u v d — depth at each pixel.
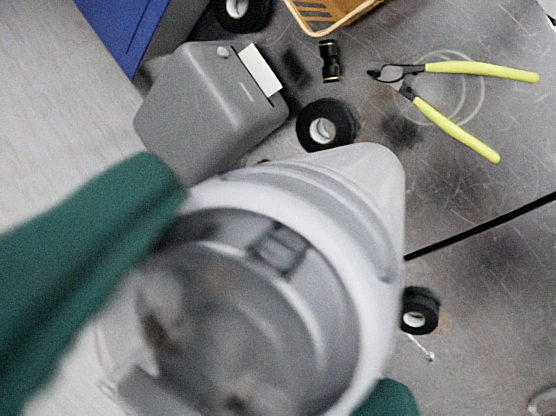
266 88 0.332
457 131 0.293
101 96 0.421
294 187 0.064
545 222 0.295
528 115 0.257
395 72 0.291
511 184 0.299
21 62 0.341
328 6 0.293
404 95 0.300
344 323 0.062
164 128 0.337
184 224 0.071
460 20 0.247
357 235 0.061
